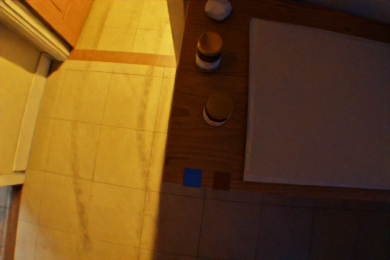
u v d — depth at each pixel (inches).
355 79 21.71
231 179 20.72
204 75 22.53
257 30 22.63
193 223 47.73
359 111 21.07
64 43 52.26
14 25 36.87
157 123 51.68
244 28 23.55
